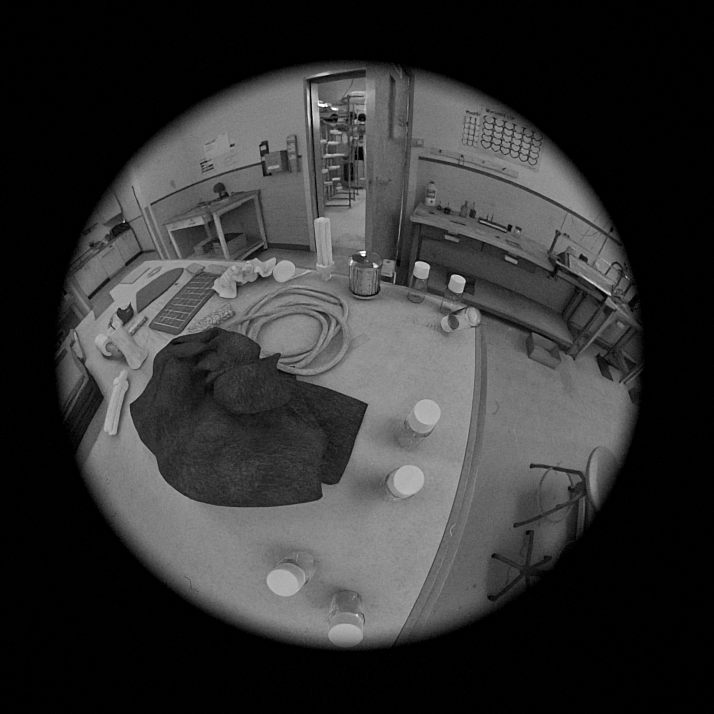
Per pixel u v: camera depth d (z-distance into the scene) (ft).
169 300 1.677
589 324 3.753
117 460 0.724
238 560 0.556
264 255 8.280
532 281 5.392
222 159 5.559
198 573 0.471
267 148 5.001
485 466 3.301
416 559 0.584
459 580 1.999
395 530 0.676
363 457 0.882
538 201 3.537
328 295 1.546
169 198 6.001
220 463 0.617
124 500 0.591
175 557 0.491
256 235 8.392
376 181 3.105
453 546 0.653
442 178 4.482
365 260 1.313
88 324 1.644
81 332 1.548
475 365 1.165
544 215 3.715
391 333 1.314
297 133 4.469
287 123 4.191
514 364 4.726
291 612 0.426
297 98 3.404
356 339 1.287
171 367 0.912
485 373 1.226
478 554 2.253
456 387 1.079
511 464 3.229
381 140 2.613
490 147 3.132
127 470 0.706
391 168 3.632
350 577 0.549
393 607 0.447
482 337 1.414
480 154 3.428
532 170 2.990
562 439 3.310
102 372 1.128
